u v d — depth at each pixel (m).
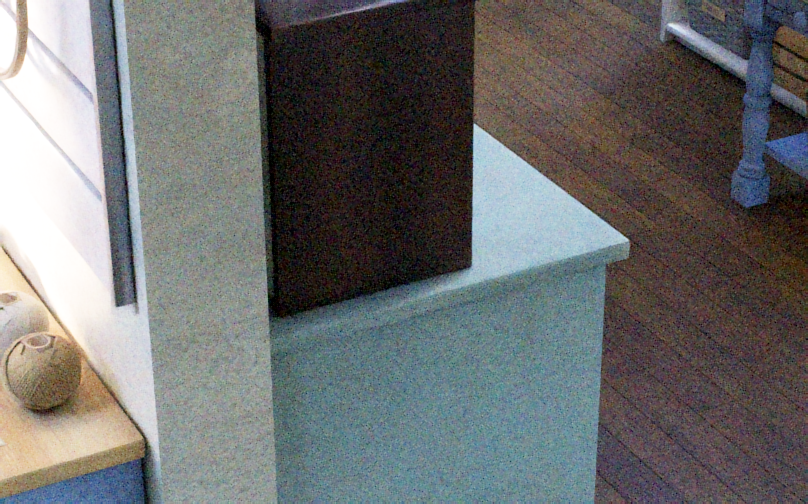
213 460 1.953
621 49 4.805
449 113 1.992
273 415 2.039
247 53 1.770
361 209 1.993
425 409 2.134
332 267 2.007
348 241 2.003
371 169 1.977
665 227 4.018
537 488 2.268
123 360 1.951
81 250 1.924
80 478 1.934
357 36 1.901
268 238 1.981
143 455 1.936
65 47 1.810
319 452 2.090
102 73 1.742
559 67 4.713
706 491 3.232
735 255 3.915
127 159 1.784
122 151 1.786
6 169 2.185
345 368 2.057
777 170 4.237
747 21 3.923
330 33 1.885
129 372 1.942
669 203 4.108
